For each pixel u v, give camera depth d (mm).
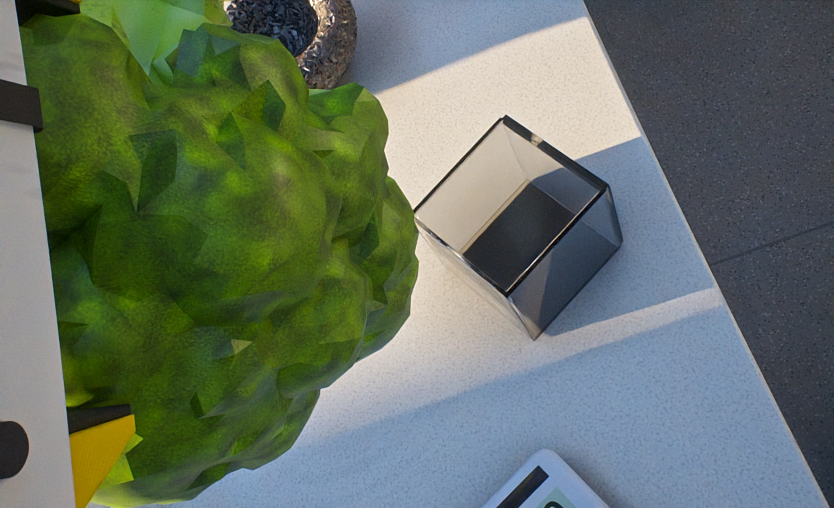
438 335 553
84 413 159
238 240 160
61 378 113
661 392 500
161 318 164
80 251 161
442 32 643
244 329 175
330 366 194
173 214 156
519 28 624
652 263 530
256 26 634
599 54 597
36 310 111
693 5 1444
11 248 108
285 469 550
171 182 156
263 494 548
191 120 163
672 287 521
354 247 208
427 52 640
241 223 160
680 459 484
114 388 165
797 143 1305
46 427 110
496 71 616
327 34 594
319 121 188
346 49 604
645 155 558
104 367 161
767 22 1393
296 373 191
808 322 1206
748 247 1267
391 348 559
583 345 523
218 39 177
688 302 515
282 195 165
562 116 587
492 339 542
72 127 151
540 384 522
